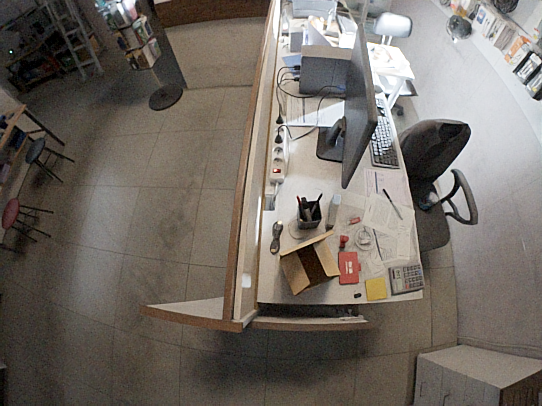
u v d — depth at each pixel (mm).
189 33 1587
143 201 1685
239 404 1093
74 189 1760
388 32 1421
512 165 895
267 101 947
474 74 1117
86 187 1763
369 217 814
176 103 2127
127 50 1488
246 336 1289
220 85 2182
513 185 891
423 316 1278
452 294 1318
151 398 1076
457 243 1393
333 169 901
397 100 2086
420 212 1146
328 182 878
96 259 1487
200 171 1779
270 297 714
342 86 916
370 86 506
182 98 2154
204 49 1758
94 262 1476
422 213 1143
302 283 587
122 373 1136
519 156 838
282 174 851
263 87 780
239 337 1286
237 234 540
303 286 584
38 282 1372
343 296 706
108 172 1817
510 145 900
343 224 808
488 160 1096
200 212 1638
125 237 1564
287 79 1077
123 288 1402
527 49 575
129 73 2471
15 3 1510
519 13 593
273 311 965
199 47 1734
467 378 649
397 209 815
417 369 1063
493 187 1057
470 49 1094
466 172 1325
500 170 994
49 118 2286
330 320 718
